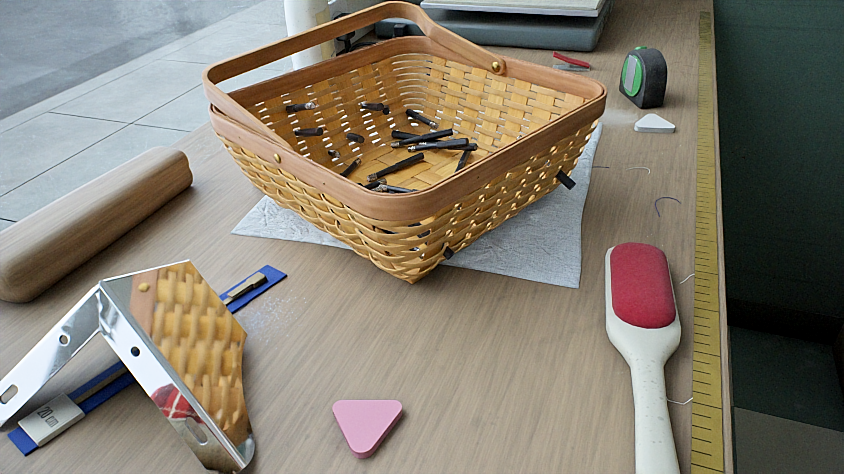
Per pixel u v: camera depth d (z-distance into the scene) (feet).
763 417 4.787
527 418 1.318
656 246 1.808
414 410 1.350
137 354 1.528
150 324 1.273
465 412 1.339
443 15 3.559
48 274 1.746
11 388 1.420
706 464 1.201
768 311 5.412
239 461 1.217
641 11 3.883
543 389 1.382
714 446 1.234
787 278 5.181
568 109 2.024
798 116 4.449
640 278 1.553
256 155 1.764
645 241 1.832
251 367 1.482
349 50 3.396
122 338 1.248
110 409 1.395
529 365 1.444
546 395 1.367
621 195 2.055
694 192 2.049
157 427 1.346
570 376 1.410
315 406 1.373
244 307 1.669
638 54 2.584
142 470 1.257
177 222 2.050
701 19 3.664
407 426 1.316
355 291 1.703
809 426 4.698
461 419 1.324
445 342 1.520
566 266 1.745
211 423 1.225
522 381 1.404
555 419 1.312
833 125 4.398
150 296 1.331
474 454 1.250
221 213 2.085
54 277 1.764
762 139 4.629
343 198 1.486
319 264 1.816
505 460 1.235
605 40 3.434
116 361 1.521
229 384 1.341
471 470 1.220
